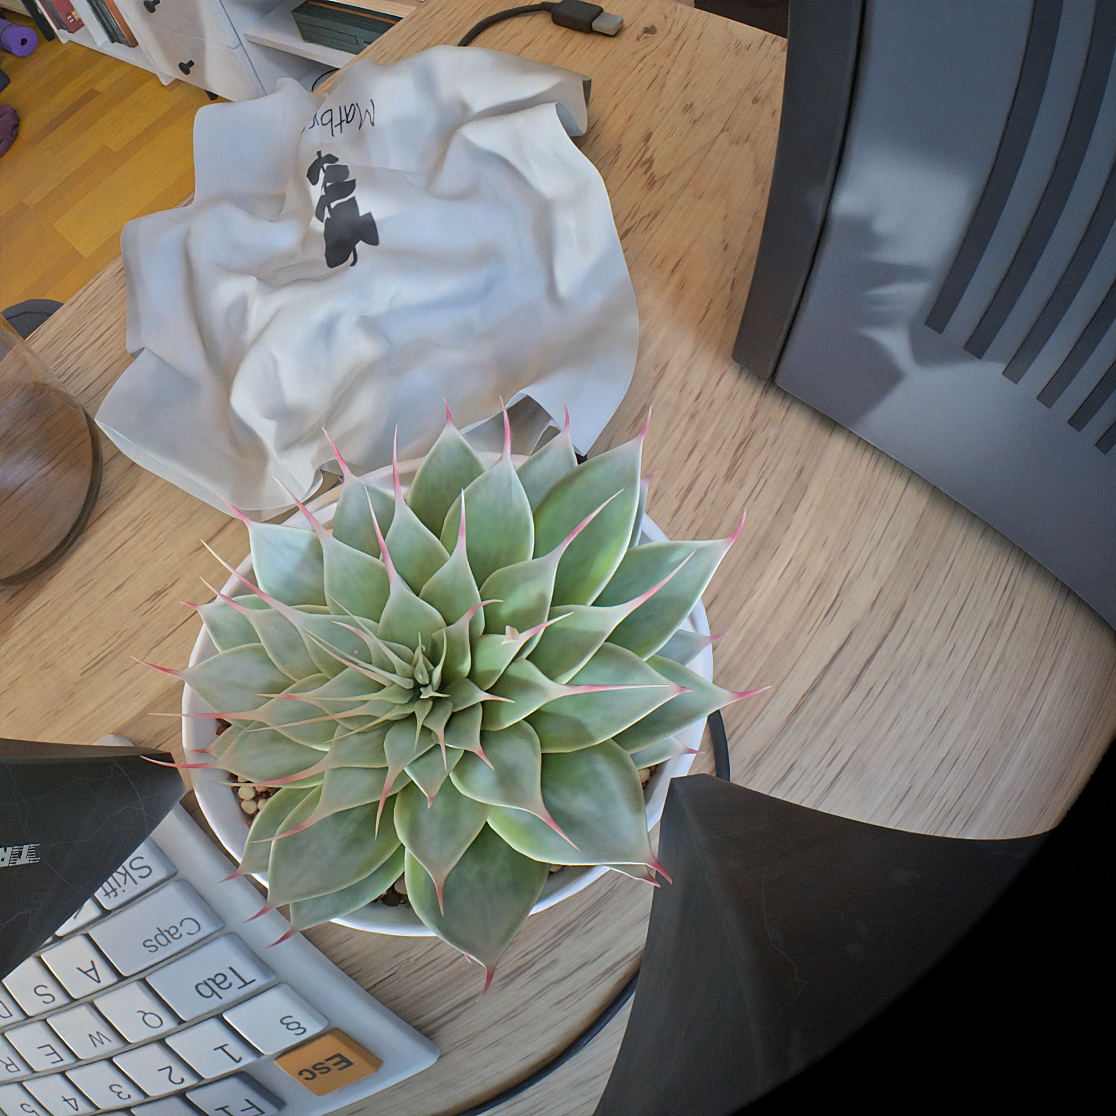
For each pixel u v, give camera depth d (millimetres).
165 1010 85
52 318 285
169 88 1890
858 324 108
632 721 59
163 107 1834
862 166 88
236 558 188
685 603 67
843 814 71
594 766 62
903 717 78
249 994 88
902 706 80
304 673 95
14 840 64
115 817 81
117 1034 80
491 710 76
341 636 94
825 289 112
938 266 81
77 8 2028
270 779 83
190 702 107
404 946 97
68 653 184
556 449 103
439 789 73
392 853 71
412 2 816
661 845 54
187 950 101
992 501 84
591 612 75
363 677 89
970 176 66
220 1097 60
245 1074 68
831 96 86
